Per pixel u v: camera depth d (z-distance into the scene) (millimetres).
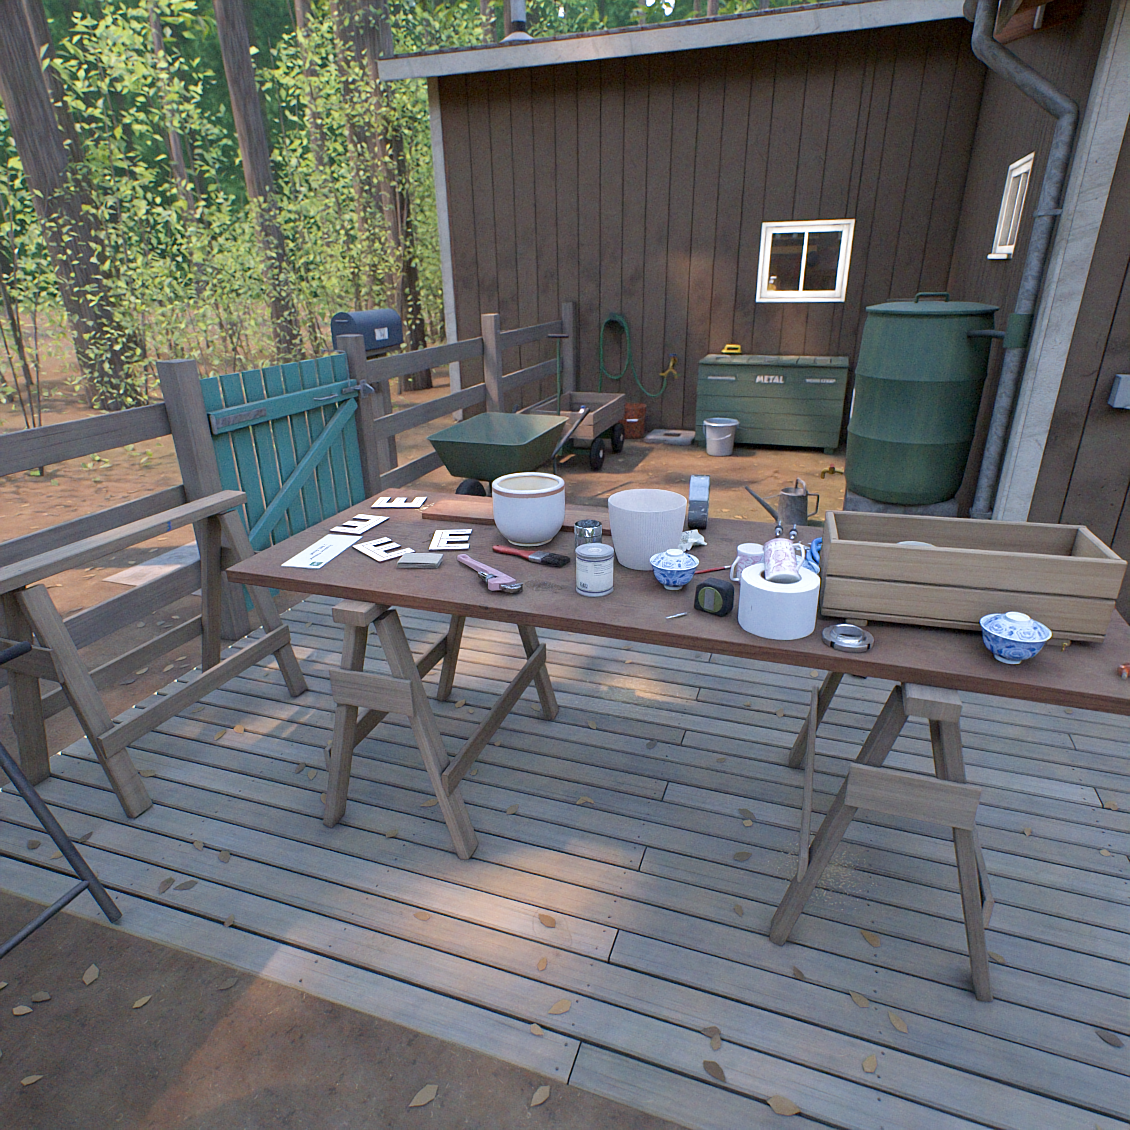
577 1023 1546
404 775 2299
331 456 3679
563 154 6278
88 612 2607
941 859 1954
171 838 2070
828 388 5823
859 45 5367
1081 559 1354
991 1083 1433
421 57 6070
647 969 1661
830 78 5490
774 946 1713
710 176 5975
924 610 1461
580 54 5683
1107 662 1366
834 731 2484
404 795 2212
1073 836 2030
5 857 2020
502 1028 1540
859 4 5034
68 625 2543
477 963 1683
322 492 3639
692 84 5787
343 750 1971
